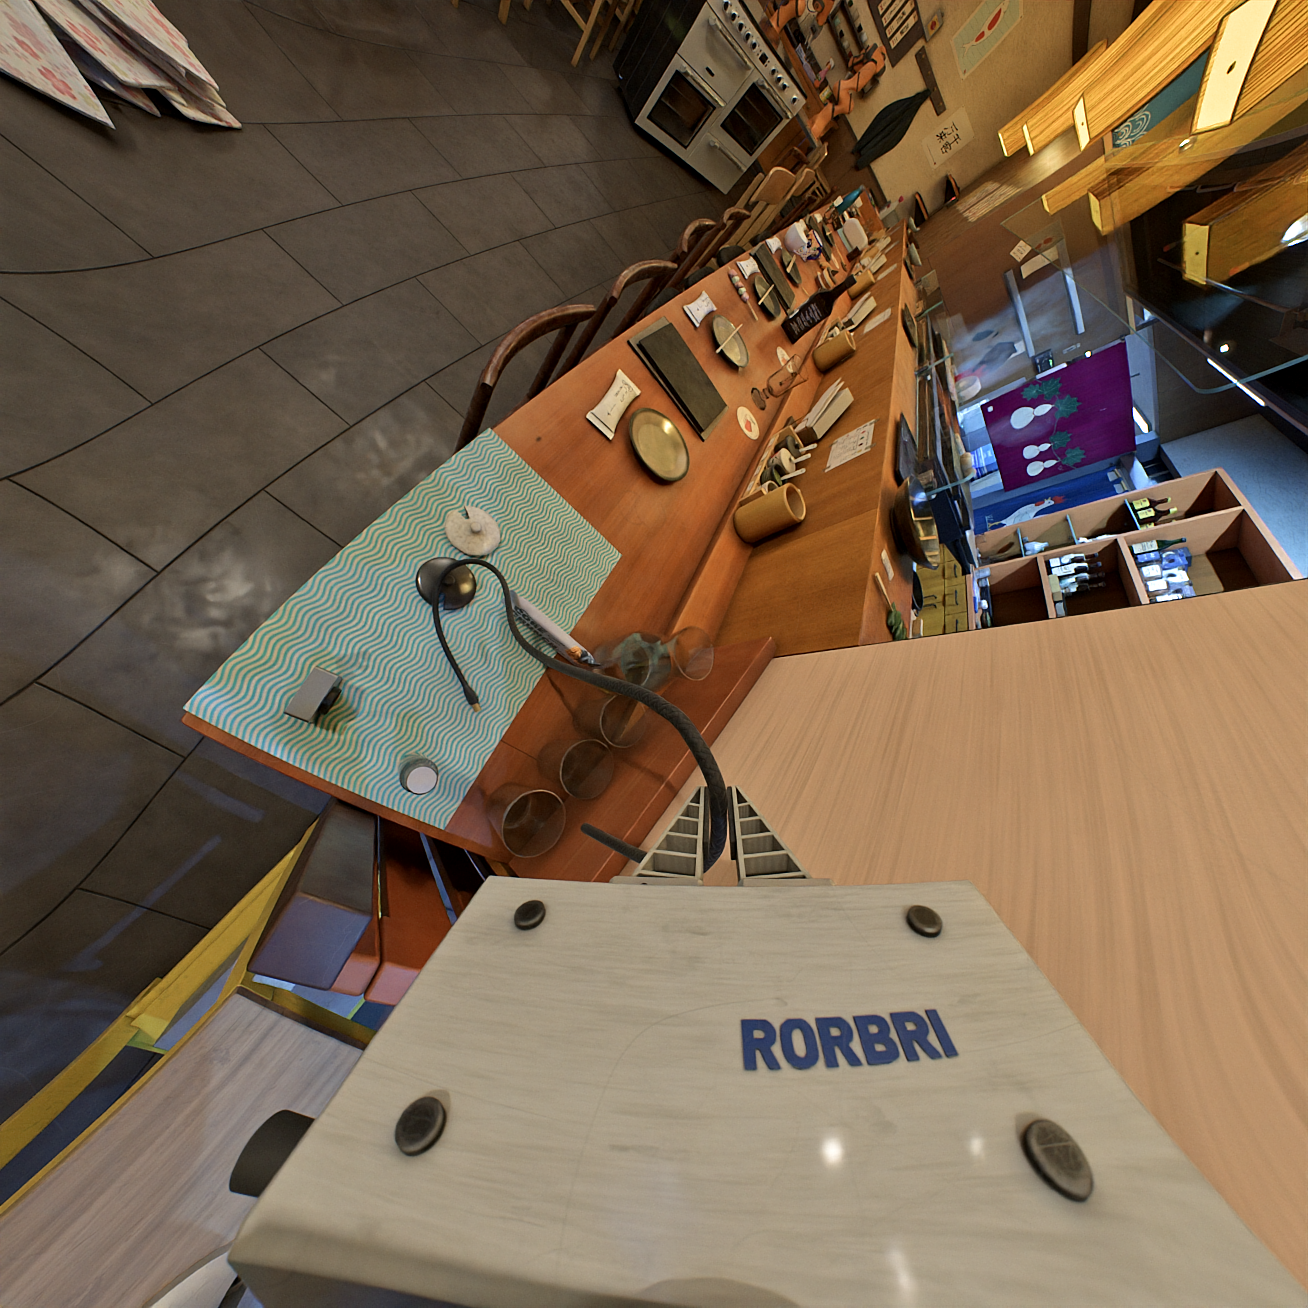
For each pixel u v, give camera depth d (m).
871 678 0.400
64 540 0.558
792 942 0.062
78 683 0.555
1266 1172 0.081
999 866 0.191
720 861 0.299
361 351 0.978
